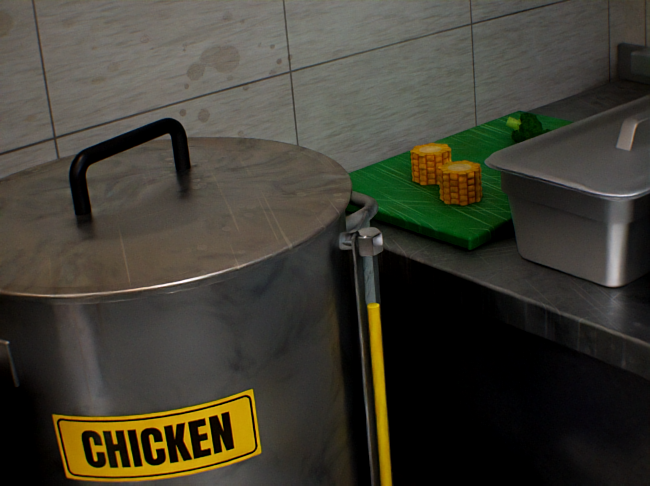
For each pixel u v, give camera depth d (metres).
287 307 0.789
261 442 0.805
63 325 0.740
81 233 0.797
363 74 1.330
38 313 0.741
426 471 1.256
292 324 0.797
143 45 1.129
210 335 0.756
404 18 1.350
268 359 0.788
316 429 0.843
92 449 0.777
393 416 1.275
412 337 1.200
